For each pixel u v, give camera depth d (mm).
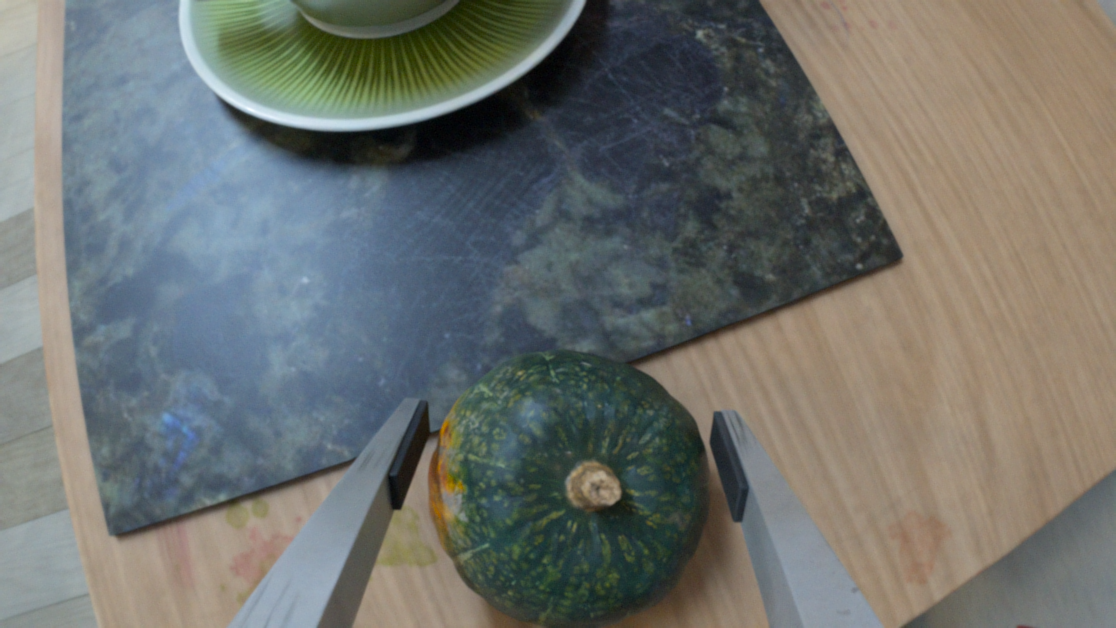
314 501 180
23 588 900
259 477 177
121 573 166
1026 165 241
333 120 192
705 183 216
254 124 208
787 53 237
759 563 117
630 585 139
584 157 215
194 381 182
